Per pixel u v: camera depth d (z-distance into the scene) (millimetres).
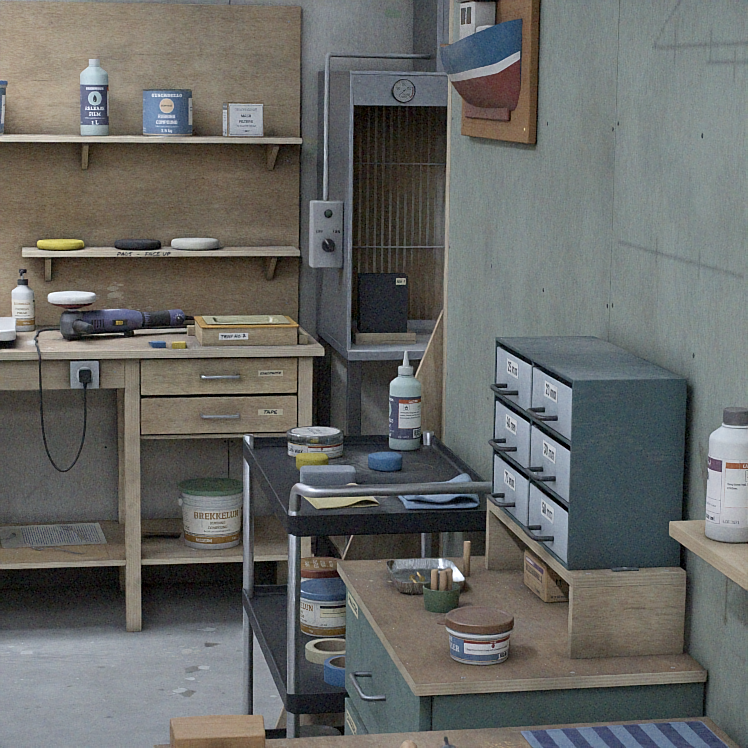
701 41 2641
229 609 5918
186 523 5786
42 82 5863
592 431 2668
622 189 3007
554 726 2546
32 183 5906
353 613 3130
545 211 3461
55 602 5965
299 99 6021
